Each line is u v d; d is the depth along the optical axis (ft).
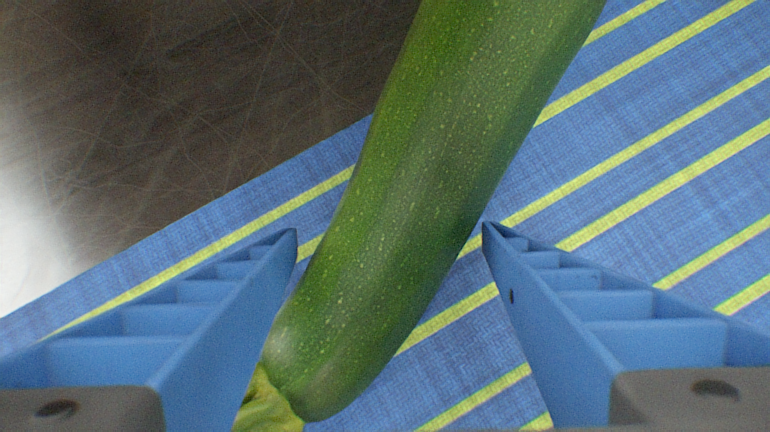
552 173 0.660
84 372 0.303
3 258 0.659
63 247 0.660
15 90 0.703
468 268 0.638
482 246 0.595
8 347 0.631
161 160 0.680
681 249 0.638
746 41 0.689
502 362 0.616
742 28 0.693
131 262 0.648
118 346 0.300
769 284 0.627
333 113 0.688
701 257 0.635
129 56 0.710
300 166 0.668
